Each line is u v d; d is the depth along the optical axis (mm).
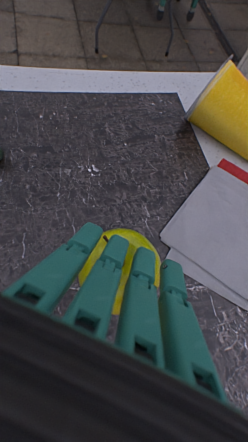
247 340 211
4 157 256
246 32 2071
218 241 234
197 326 81
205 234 235
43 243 220
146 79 367
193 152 309
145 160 288
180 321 79
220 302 223
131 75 365
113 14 1850
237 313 221
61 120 295
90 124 300
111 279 86
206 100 268
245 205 260
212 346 204
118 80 354
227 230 241
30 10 1671
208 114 278
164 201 265
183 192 275
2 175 246
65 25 1673
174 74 385
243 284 222
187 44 1847
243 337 212
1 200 233
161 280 115
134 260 116
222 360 200
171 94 357
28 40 1527
